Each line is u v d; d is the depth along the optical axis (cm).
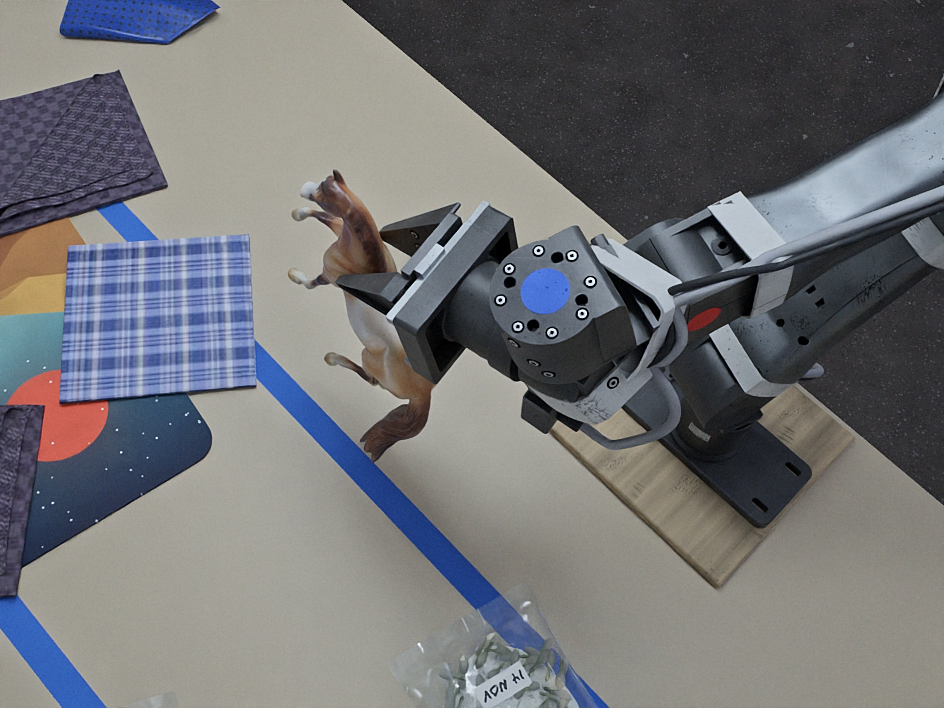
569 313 51.3
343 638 78.8
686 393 77.8
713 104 211.0
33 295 90.7
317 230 97.0
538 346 51.2
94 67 104.4
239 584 80.2
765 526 84.7
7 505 80.7
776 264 55.6
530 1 221.2
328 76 106.5
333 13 110.9
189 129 101.6
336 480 85.0
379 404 88.7
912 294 191.8
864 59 221.0
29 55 104.5
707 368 75.9
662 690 78.9
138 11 106.6
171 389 86.9
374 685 77.3
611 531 84.8
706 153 204.4
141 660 76.8
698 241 58.5
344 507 83.9
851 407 178.9
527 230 99.0
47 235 93.9
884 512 87.7
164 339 89.2
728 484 85.5
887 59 221.6
